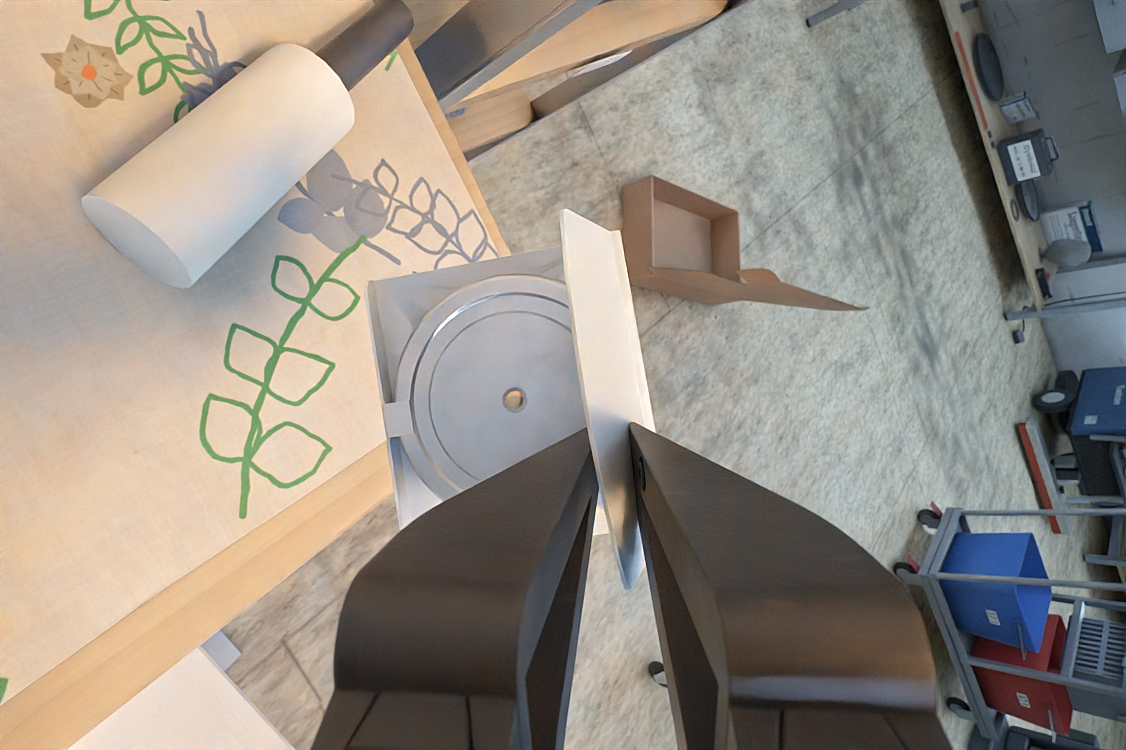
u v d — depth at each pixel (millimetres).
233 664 1059
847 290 2621
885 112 3132
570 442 126
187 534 270
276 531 293
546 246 1621
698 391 1924
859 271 2714
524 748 72
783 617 65
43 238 253
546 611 82
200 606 270
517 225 1571
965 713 2607
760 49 2444
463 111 908
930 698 63
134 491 260
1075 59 3654
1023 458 3715
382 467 329
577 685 1493
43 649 236
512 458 156
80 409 253
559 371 156
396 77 365
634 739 1579
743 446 2028
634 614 1636
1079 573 4092
